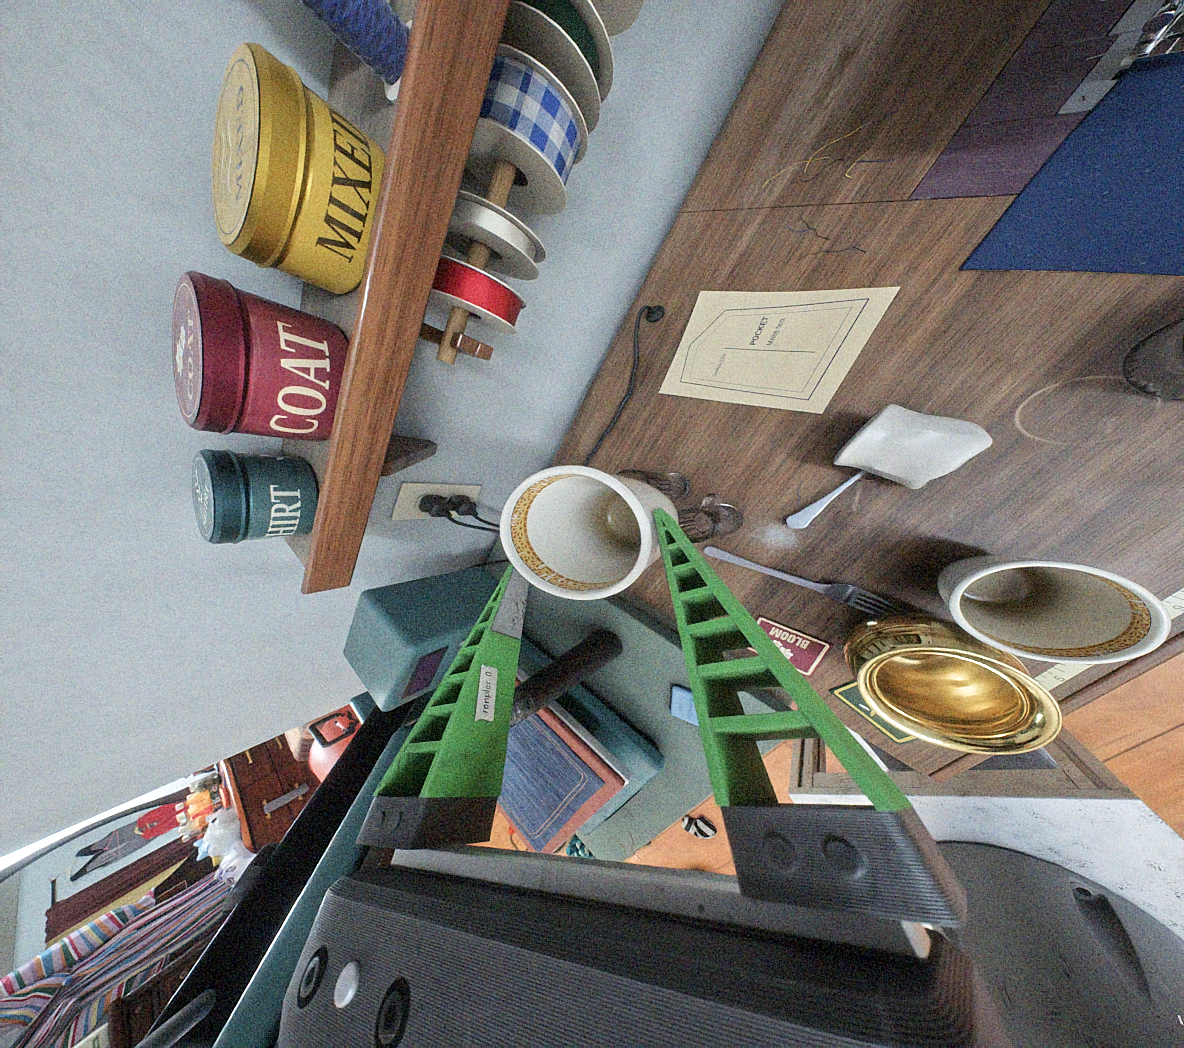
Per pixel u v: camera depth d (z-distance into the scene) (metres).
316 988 0.067
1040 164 0.256
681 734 0.411
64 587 0.258
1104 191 0.241
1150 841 0.359
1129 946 0.338
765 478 0.376
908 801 0.062
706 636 0.092
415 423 0.369
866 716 0.338
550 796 0.404
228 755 0.489
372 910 0.072
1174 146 0.225
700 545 0.422
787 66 0.340
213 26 0.167
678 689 0.401
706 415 0.407
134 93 0.165
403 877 0.085
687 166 0.401
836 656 0.350
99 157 0.168
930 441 0.249
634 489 0.155
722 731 0.069
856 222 0.318
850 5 0.310
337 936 0.073
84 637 0.286
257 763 2.412
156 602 0.306
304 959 0.074
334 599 0.444
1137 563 0.244
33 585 0.246
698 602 0.102
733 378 0.387
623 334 0.462
